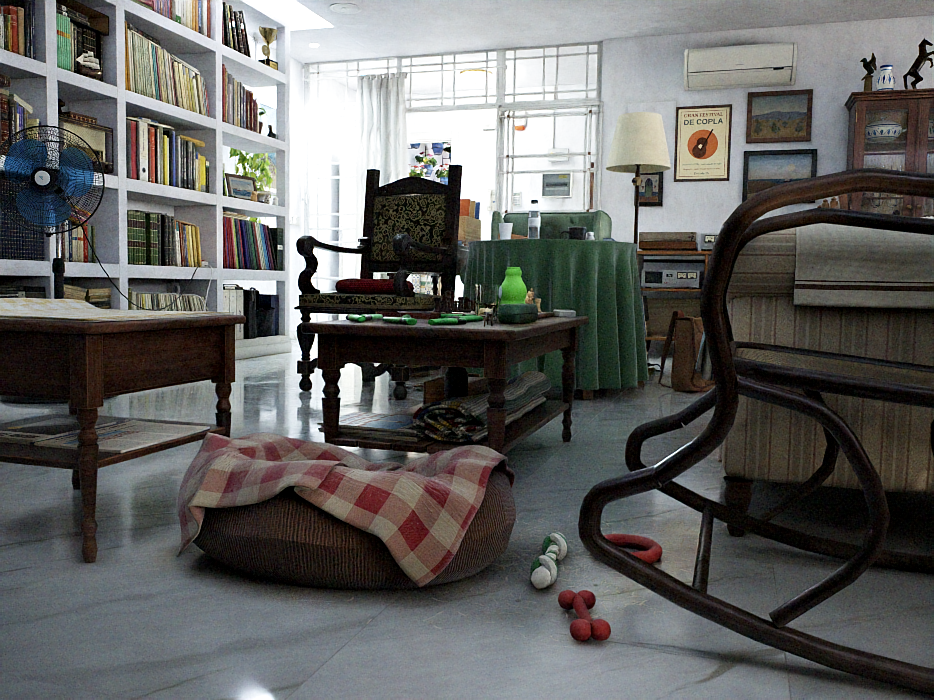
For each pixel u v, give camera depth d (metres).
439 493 1.373
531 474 2.283
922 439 1.597
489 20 6.203
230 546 1.411
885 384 1.076
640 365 4.043
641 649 1.188
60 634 1.205
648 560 1.544
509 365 1.927
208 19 5.098
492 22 6.249
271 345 5.889
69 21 4.055
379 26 6.393
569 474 2.291
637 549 1.643
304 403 3.552
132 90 4.490
